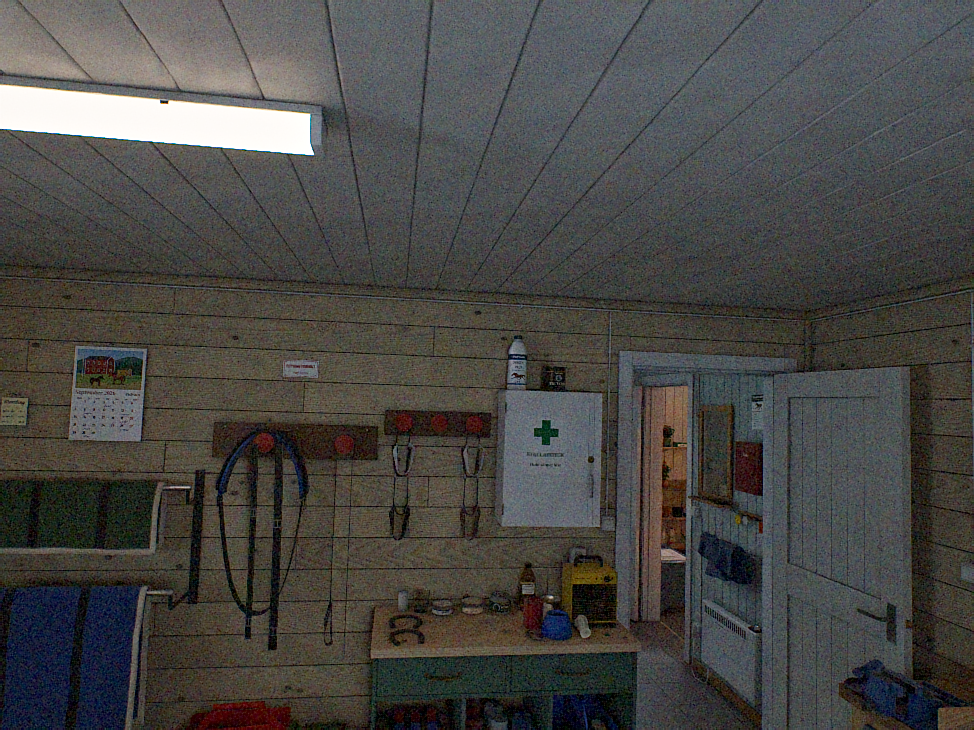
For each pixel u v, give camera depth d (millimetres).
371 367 2968
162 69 1048
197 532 2811
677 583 5533
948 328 2474
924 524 2548
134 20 912
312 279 2861
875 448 2587
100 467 2774
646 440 5410
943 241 1920
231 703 2544
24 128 1144
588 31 904
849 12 842
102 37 958
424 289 3009
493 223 1881
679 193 1568
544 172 1456
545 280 2714
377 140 1306
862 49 926
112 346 2809
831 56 947
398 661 2427
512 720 2672
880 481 2540
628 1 834
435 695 2441
